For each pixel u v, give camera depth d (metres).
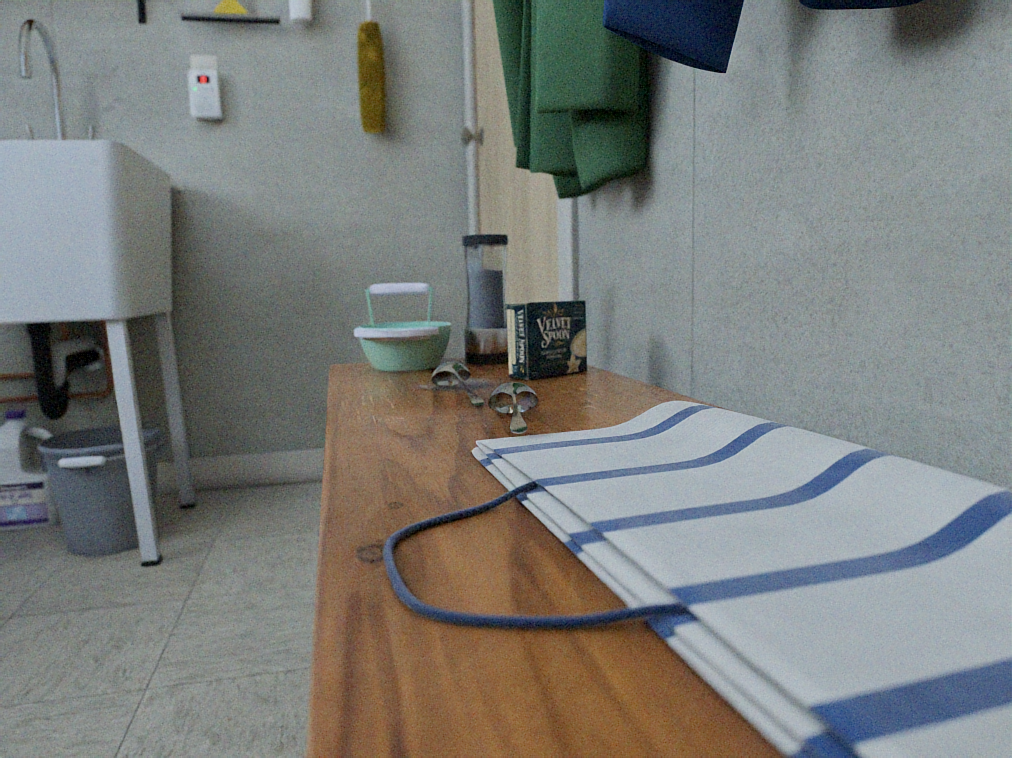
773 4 0.632
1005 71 0.416
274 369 1.994
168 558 1.490
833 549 0.270
